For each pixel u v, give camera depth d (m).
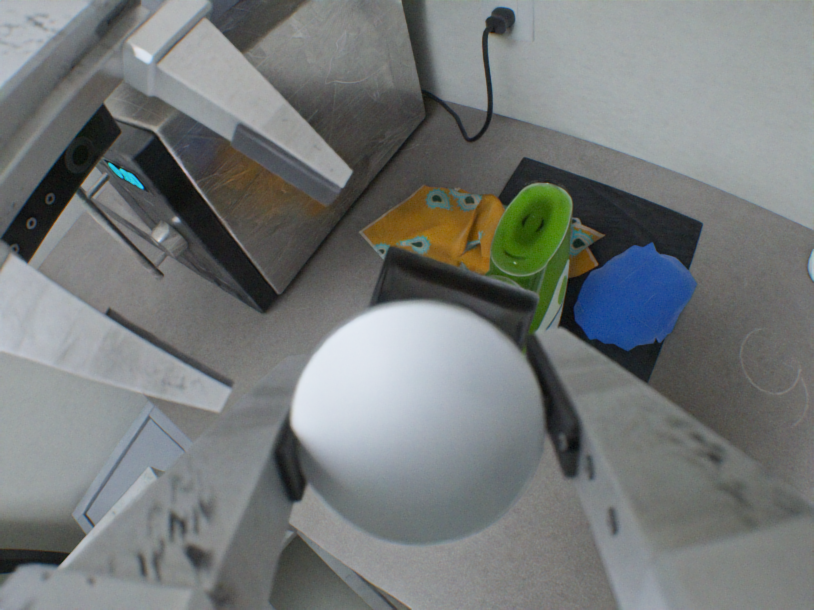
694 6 0.397
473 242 0.588
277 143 0.117
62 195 0.197
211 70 0.112
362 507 0.073
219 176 0.436
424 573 0.411
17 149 0.086
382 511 0.072
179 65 0.108
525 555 0.402
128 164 0.365
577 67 0.557
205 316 0.613
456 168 0.661
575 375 0.076
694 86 0.475
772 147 0.464
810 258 0.455
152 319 0.630
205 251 0.464
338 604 1.162
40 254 0.760
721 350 0.459
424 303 0.073
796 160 0.453
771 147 0.465
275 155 0.119
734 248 0.515
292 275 0.594
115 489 1.006
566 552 0.395
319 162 0.122
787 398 0.413
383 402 0.073
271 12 0.429
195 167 0.408
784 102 0.412
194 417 0.539
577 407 0.067
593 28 0.497
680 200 0.566
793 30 0.353
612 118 0.590
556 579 0.384
